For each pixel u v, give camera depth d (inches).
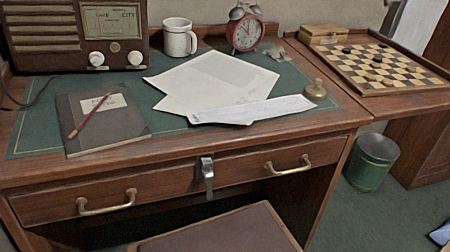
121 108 25.97
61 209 23.65
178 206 48.83
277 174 27.66
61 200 23.13
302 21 43.83
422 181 62.63
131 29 28.63
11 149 21.53
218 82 31.13
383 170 57.39
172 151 22.88
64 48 28.11
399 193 62.18
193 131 24.75
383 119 29.48
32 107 25.59
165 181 25.58
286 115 27.55
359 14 46.35
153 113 26.24
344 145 31.15
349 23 46.73
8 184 19.85
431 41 53.21
